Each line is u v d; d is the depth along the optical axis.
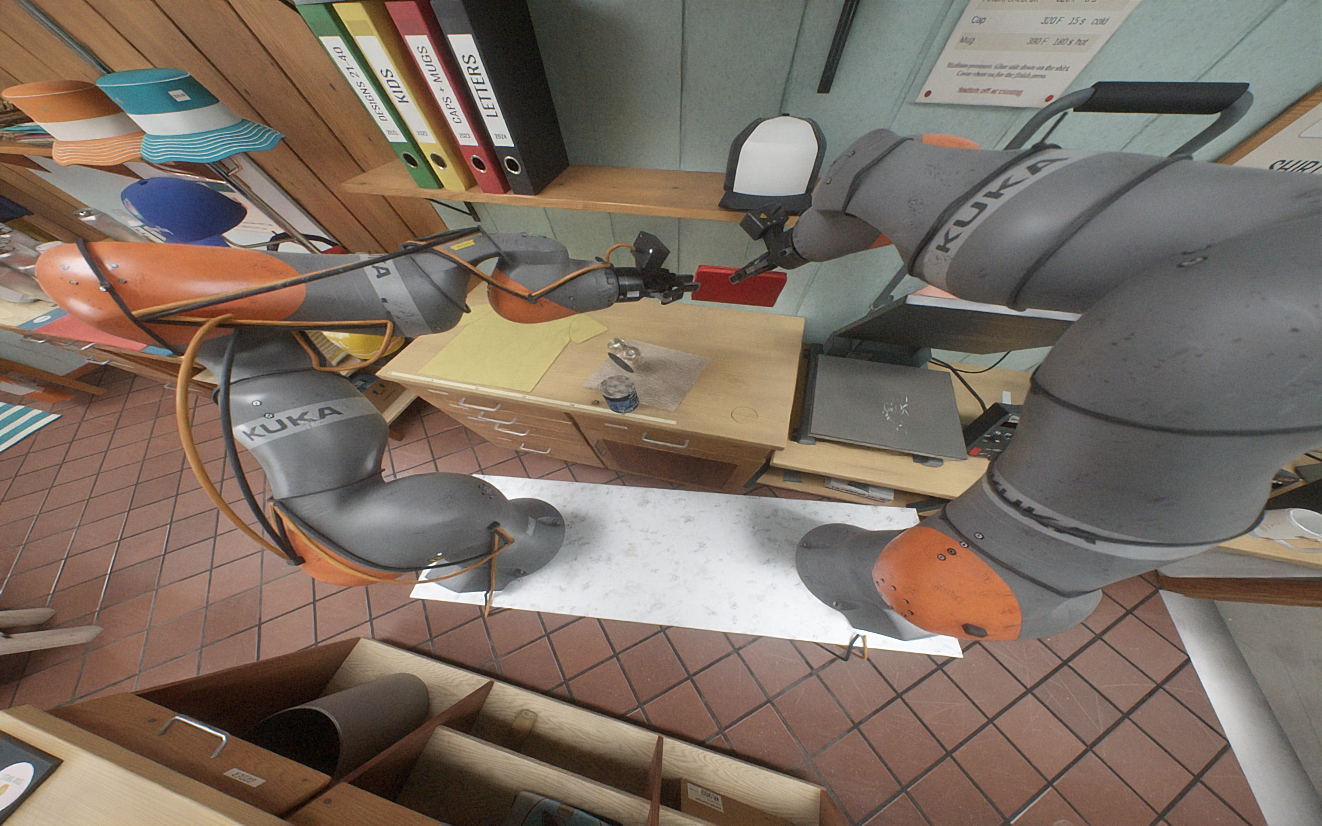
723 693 1.168
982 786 1.021
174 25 0.743
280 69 0.779
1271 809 0.976
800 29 0.551
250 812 0.500
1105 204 0.219
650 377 0.970
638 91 0.668
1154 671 1.170
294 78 0.788
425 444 1.820
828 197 0.389
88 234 1.673
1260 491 0.197
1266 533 0.764
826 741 1.089
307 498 0.394
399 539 0.413
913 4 0.500
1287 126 0.518
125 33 0.779
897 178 0.320
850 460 0.943
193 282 0.315
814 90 0.610
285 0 0.558
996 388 1.082
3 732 0.546
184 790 0.508
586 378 0.981
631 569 0.755
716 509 0.832
